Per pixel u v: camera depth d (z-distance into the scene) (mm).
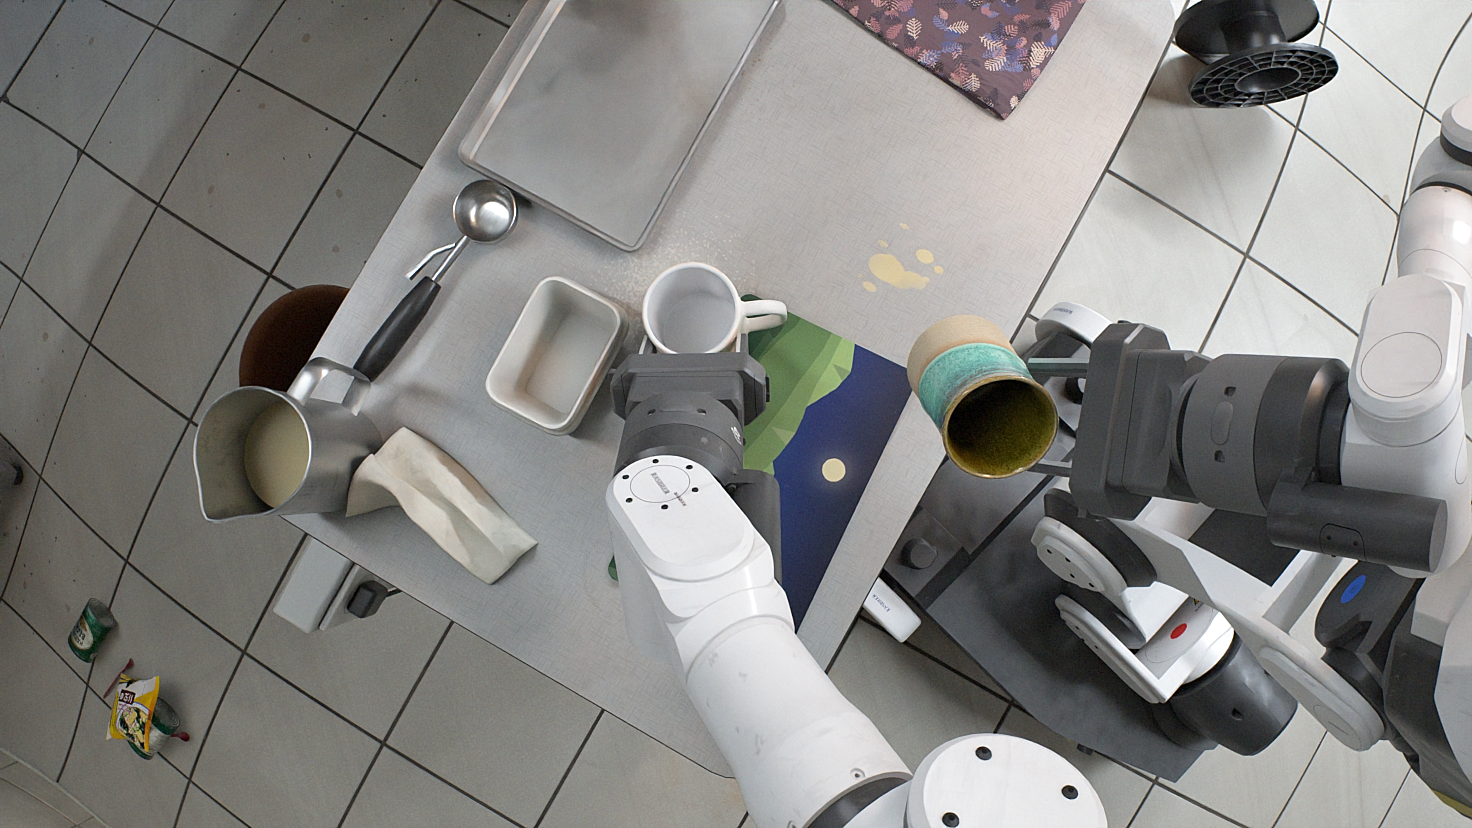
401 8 1617
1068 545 942
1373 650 572
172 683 1544
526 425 839
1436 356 367
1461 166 474
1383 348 397
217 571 1557
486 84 858
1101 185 1595
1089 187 851
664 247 849
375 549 832
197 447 692
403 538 833
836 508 830
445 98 1606
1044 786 350
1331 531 400
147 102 1610
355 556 832
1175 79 1607
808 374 837
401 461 813
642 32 858
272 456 768
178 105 1609
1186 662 1212
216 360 1579
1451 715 383
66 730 1536
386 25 1615
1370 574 670
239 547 1559
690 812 1531
